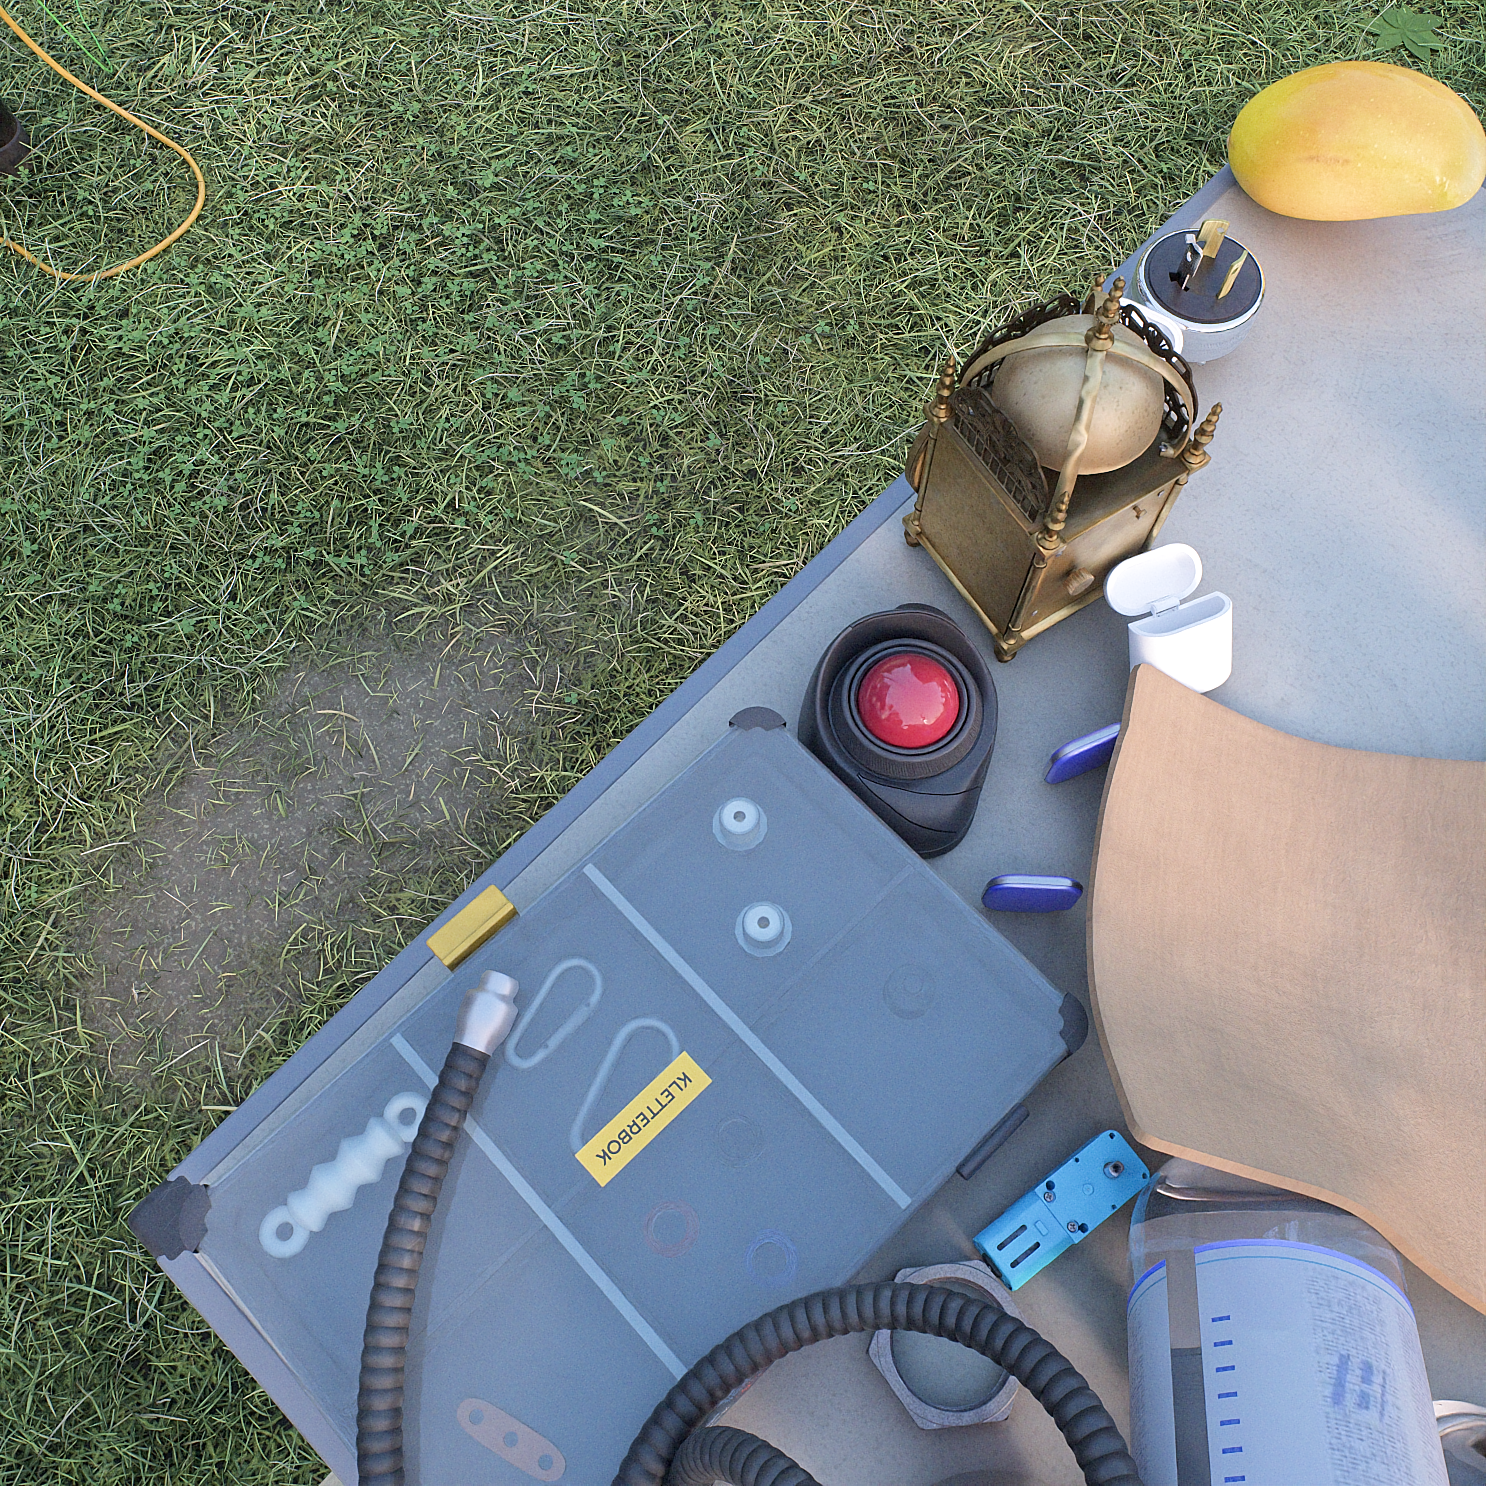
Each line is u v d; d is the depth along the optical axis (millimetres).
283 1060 1229
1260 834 537
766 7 1684
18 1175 1194
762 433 1469
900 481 609
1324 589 588
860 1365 478
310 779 1326
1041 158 1606
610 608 1393
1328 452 614
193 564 1407
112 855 1299
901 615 542
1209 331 590
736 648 579
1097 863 503
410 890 1286
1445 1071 497
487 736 1341
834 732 540
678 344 1506
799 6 1697
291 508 1438
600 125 1628
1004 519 507
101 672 1370
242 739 1340
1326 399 624
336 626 1382
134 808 1317
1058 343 458
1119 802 517
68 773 1331
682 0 1690
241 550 1407
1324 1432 360
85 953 1264
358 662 1371
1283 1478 352
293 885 1287
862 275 1536
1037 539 487
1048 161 1604
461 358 1507
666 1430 418
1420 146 589
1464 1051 503
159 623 1381
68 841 1306
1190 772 535
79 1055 1232
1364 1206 414
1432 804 536
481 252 1560
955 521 546
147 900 1283
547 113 1636
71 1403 1128
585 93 1647
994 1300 474
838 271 1547
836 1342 481
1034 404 466
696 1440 393
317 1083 515
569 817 552
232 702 1357
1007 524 507
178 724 1349
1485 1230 455
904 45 1669
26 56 1674
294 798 1319
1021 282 1540
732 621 1387
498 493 1436
